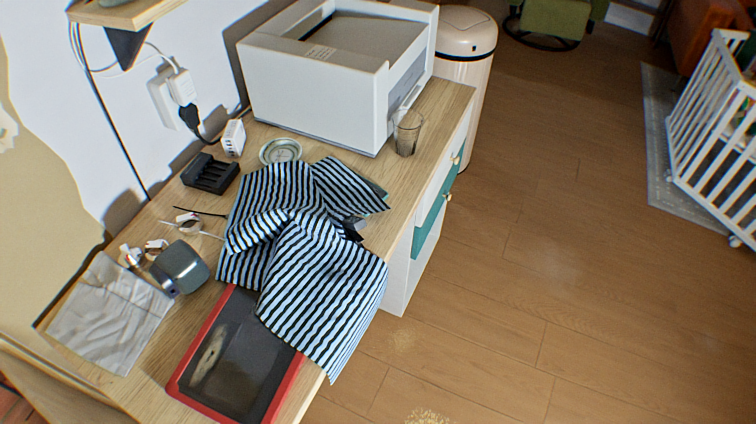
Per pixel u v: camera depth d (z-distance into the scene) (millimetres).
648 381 1237
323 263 718
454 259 1587
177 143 867
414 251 1064
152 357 610
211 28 829
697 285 1465
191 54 807
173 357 611
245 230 718
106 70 637
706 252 1567
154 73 738
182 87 727
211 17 816
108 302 666
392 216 787
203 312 662
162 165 847
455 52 1362
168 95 743
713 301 1412
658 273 1513
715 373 1224
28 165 558
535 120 2137
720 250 1570
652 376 1247
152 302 665
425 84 1070
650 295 1451
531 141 2026
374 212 752
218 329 632
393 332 1402
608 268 1539
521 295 1480
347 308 657
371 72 725
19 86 501
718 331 1328
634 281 1496
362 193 809
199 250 743
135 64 689
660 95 2329
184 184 846
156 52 722
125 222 800
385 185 839
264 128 963
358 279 695
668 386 1217
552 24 2391
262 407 555
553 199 1776
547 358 1321
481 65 1422
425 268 1564
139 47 605
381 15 948
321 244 741
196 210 805
